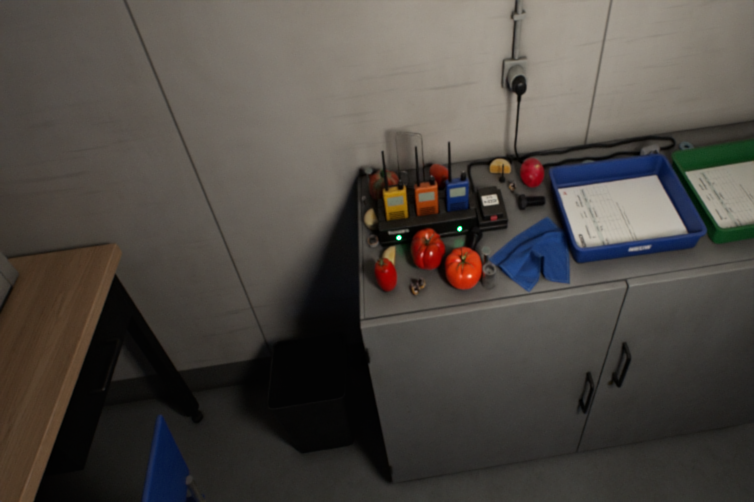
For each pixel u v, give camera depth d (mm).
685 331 1302
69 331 1240
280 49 1184
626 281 1166
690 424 1654
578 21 1232
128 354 1799
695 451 1745
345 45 1197
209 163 1352
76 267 1366
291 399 1805
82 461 1206
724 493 1659
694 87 1393
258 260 1594
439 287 1179
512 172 1404
